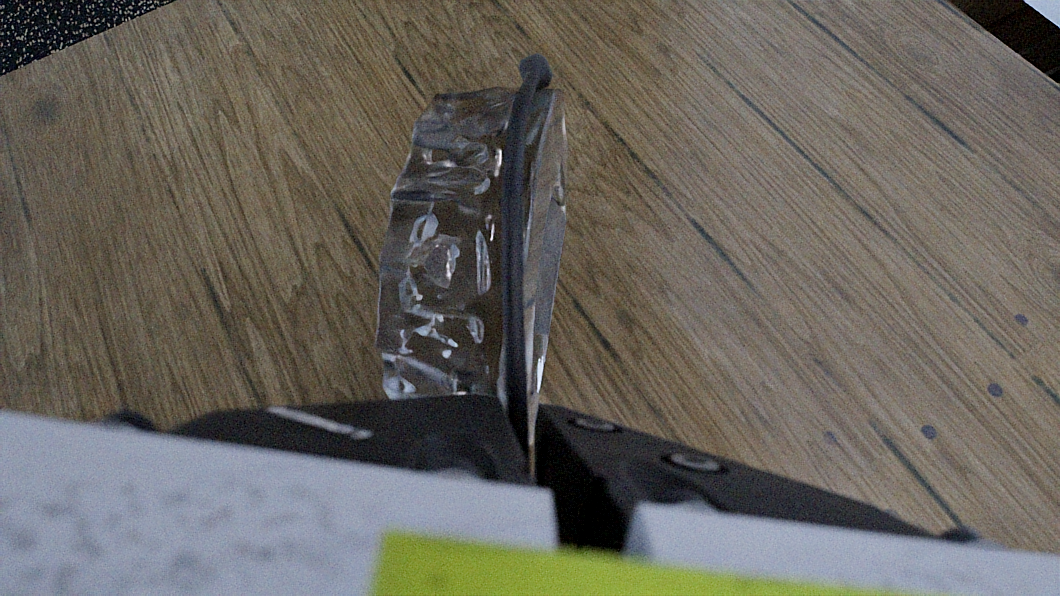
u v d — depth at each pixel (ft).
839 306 0.790
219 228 0.895
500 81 0.988
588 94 0.966
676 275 0.822
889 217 0.842
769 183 0.877
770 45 0.991
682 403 0.747
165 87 1.026
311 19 1.077
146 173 0.947
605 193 0.884
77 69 1.058
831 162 0.887
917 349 0.759
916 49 0.972
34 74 1.059
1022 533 0.663
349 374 0.786
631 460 0.259
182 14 1.103
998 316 0.772
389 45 1.038
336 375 0.787
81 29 5.259
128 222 0.909
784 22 1.012
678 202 0.871
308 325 0.819
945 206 0.845
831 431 0.722
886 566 0.169
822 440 0.718
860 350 0.763
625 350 0.780
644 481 0.248
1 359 0.822
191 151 0.961
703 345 0.777
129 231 0.902
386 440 0.225
